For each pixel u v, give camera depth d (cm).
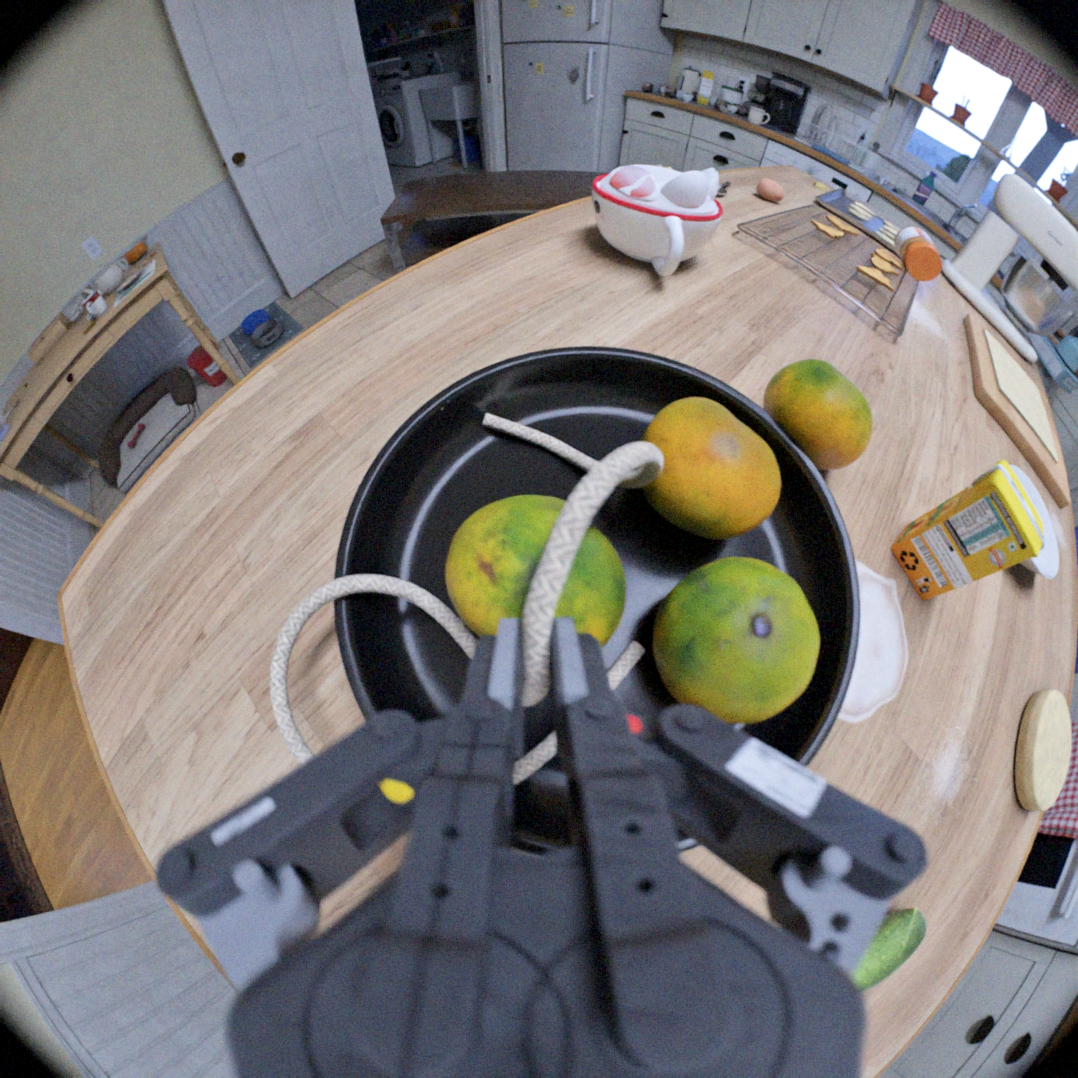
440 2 124.3
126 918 32.6
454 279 31.6
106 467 119.0
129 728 16.3
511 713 8.1
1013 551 12.1
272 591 20.5
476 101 199.1
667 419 17.1
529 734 17.9
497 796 5.1
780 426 20.6
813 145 96.9
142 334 123.0
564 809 15.7
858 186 97.7
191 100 53.5
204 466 24.1
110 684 17.3
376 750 6.3
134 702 17.0
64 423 105.9
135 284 75.6
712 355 27.9
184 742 16.6
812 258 37.9
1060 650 17.3
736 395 21.4
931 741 16.5
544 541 13.5
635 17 82.5
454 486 22.9
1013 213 22.1
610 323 28.9
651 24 89.0
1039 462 24.9
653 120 138.3
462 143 231.8
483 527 14.3
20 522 71.8
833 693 15.1
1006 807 12.9
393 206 135.2
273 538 21.8
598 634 14.0
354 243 182.6
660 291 31.1
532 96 146.3
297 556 21.3
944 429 26.8
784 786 5.1
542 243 34.4
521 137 179.8
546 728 18.0
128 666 18.0
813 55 61.6
